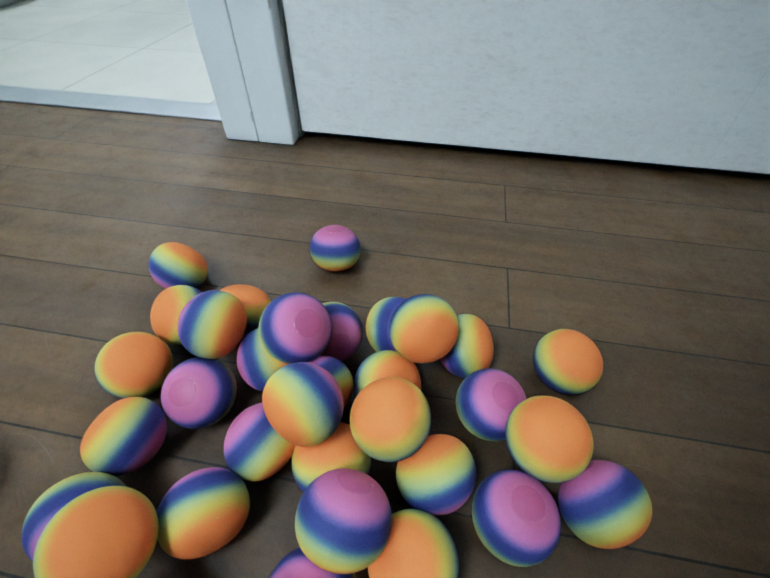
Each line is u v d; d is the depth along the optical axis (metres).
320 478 0.216
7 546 0.250
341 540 0.190
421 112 0.566
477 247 0.451
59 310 0.383
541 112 0.537
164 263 0.362
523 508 0.225
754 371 0.342
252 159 0.583
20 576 0.240
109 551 0.190
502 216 0.492
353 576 0.216
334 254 0.389
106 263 0.428
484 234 0.467
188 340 0.279
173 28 1.047
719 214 0.498
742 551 0.251
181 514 0.218
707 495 0.274
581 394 0.326
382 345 0.319
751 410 0.317
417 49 0.509
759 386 0.332
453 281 0.414
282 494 0.272
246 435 0.249
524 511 0.224
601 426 0.307
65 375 0.334
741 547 0.253
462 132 0.576
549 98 0.523
